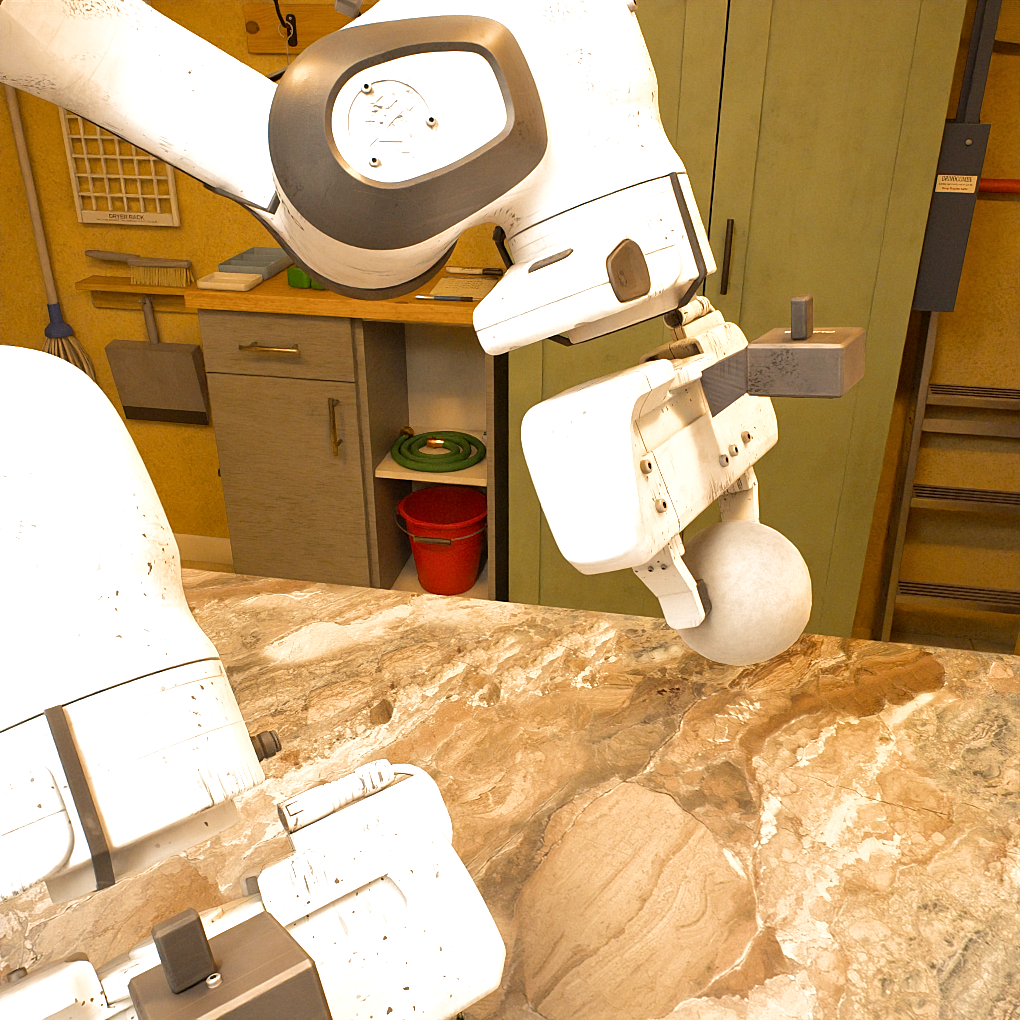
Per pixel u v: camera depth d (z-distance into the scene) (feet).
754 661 1.586
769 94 5.726
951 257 6.027
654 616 7.367
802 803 2.733
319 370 7.348
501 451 7.723
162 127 1.610
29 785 0.976
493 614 3.576
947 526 8.125
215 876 2.494
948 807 2.722
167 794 1.013
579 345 6.590
